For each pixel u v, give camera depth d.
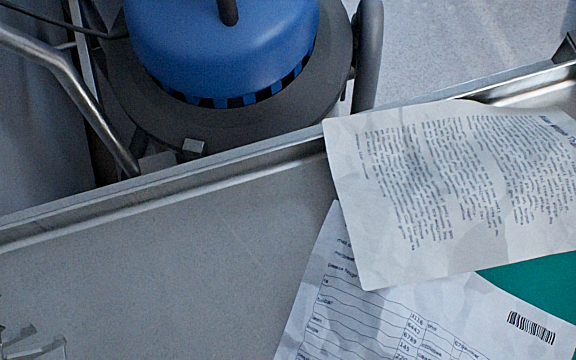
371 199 0.451
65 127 1.160
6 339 0.368
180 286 0.470
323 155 0.508
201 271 0.474
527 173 0.446
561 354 0.434
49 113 1.079
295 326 0.443
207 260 0.477
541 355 0.433
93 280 0.474
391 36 1.435
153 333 0.457
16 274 0.478
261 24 0.696
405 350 0.402
